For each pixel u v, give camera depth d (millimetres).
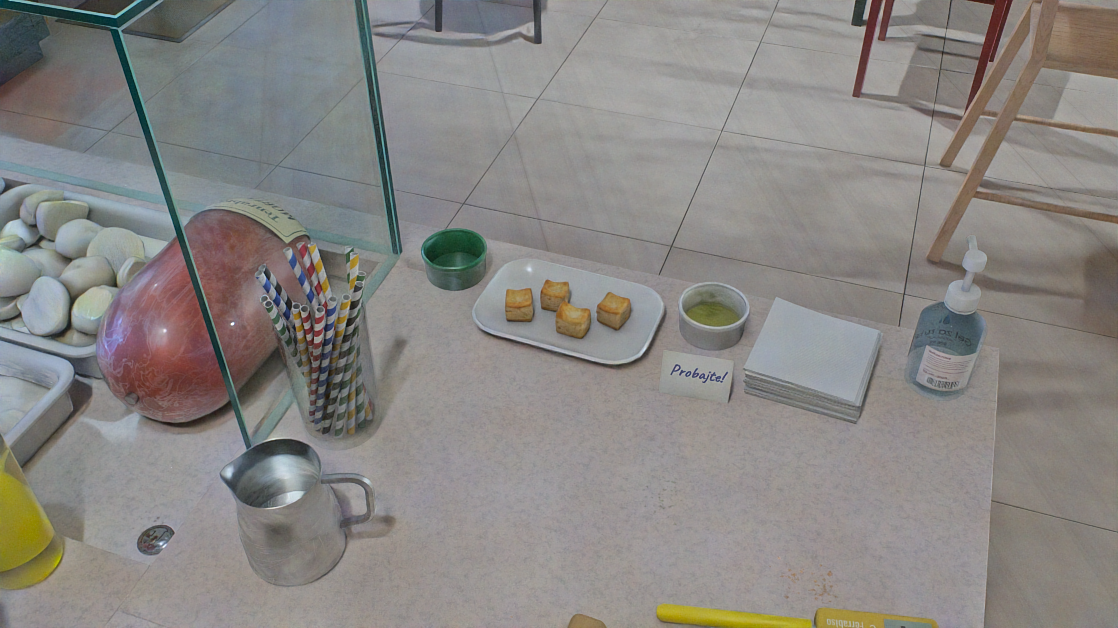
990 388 1115
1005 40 3572
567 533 984
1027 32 2615
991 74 2737
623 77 3419
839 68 3442
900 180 2959
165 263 1109
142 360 1054
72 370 1135
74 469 1112
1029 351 2435
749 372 1101
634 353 1145
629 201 2902
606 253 2731
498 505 1009
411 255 1300
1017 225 2796
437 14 3636
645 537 979
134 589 944
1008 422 2271
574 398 1114
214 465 1114
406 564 960
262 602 932
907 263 2682
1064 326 2498
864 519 990
